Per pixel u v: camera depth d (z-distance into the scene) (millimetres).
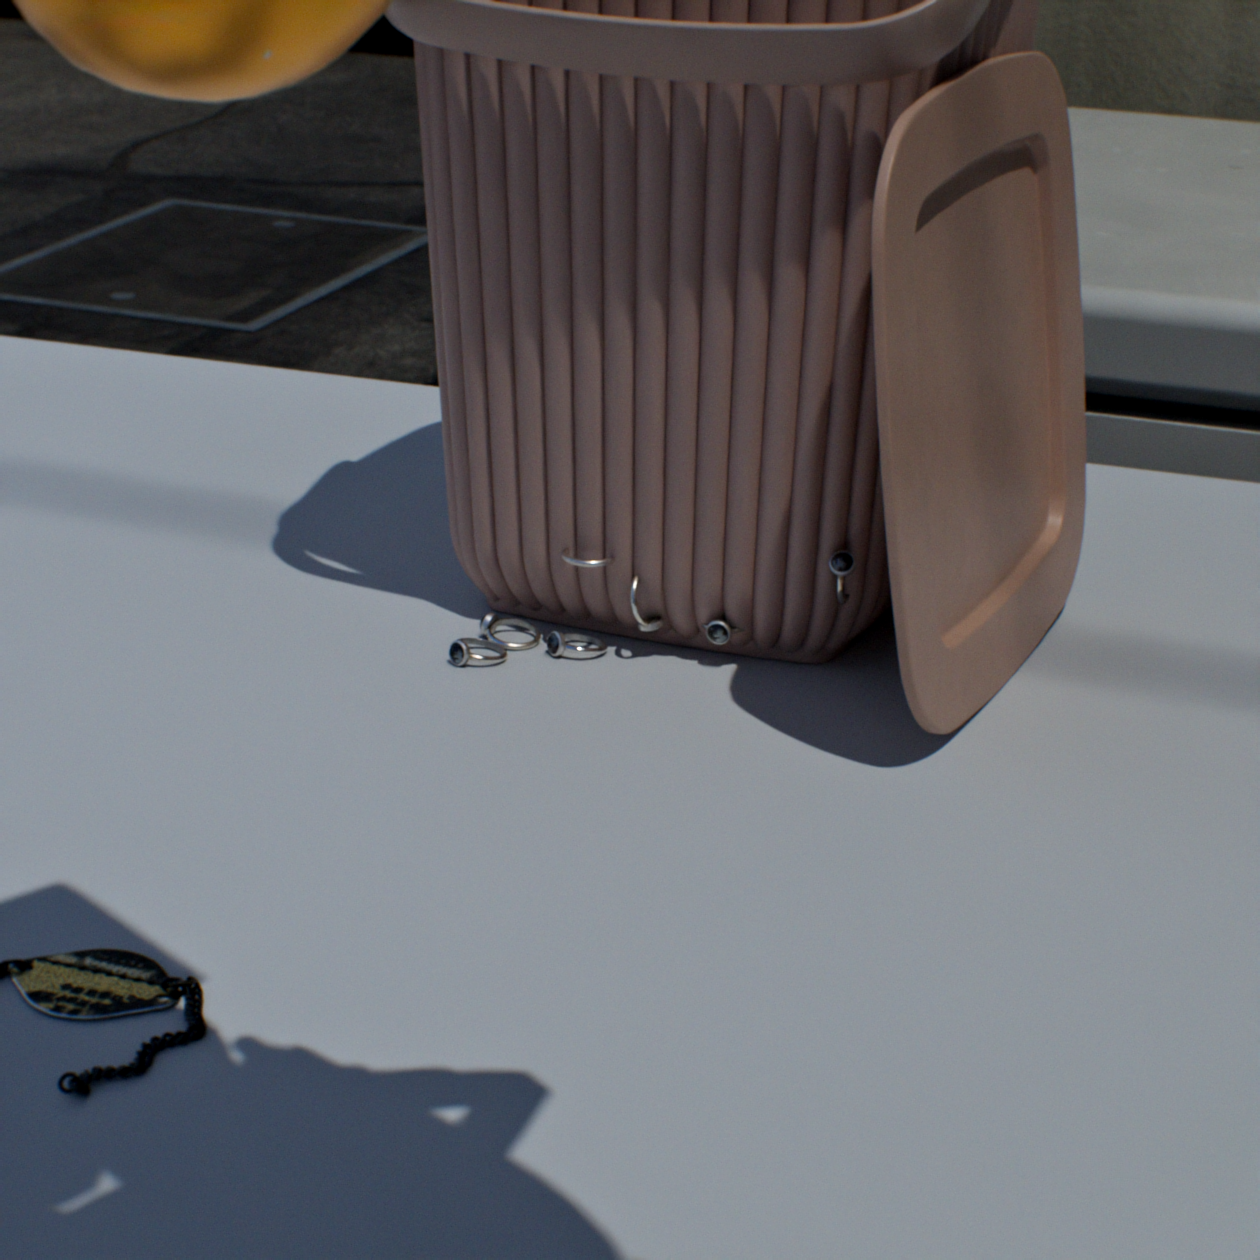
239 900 762
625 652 946
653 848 801
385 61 6866
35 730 869
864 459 897
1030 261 946
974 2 830
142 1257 601
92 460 1131
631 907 765
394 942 742
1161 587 1023
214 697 898
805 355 878
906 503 824
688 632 942
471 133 893
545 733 878
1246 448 1359
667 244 878
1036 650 958
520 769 851
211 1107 660
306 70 481
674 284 881
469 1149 645
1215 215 1524
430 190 918
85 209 5210
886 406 806
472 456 940
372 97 6394
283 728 876
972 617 902
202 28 458
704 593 923
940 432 867
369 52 6986
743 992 721
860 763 863
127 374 1252
